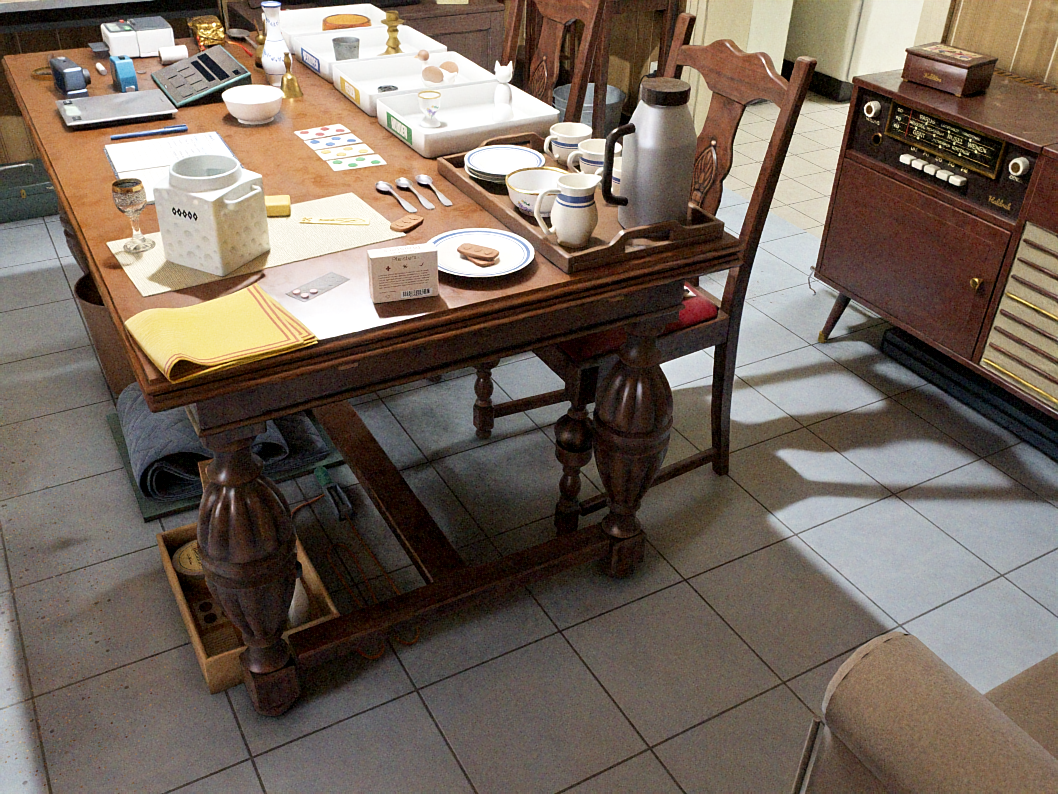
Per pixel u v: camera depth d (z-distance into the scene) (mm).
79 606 1950
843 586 2063
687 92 1506
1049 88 2450
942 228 2380
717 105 2063
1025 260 2213
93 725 1722
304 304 1397
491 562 1911
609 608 1990
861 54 4644
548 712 1775
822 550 2153
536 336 1586
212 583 1548
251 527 1479
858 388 2698
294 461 2304
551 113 2010
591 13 2372
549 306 1487
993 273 2289
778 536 2186
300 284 1447
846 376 2747
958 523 2242
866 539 2187
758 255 3374
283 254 1521
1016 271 2249
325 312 1380
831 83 4846
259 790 1627
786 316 3023
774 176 1939
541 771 1674
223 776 1647
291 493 2256
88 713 1742
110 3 3069
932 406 2636
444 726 1743
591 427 1980
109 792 1616
